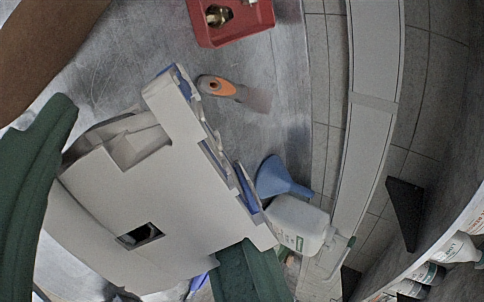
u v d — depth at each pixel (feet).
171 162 0.175
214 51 1.002
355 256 2.236
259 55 1.278
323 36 1.105
